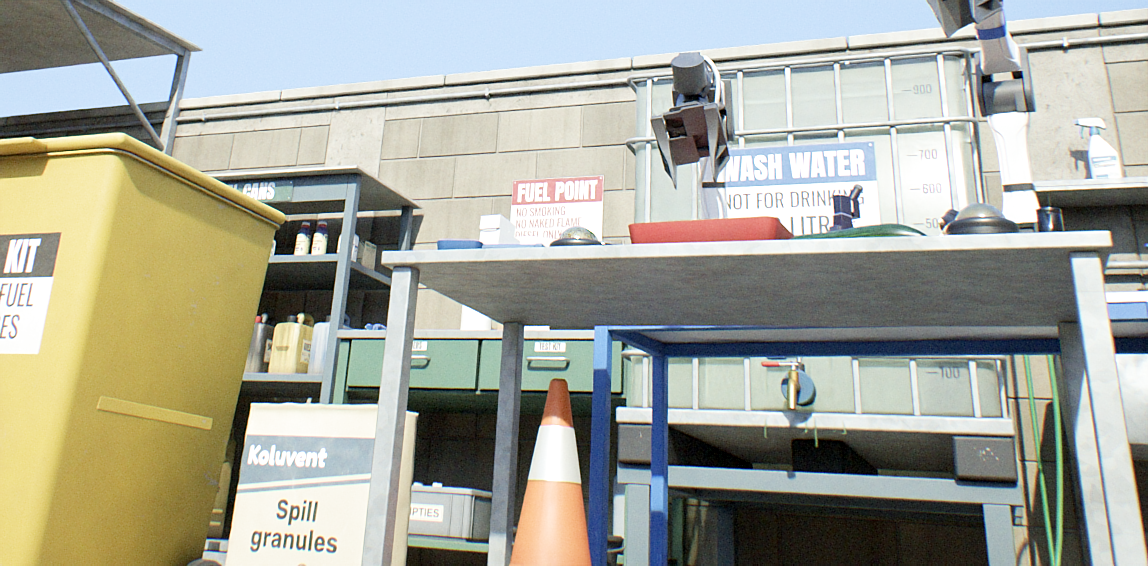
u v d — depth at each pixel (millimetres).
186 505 2033
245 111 5687
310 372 4414
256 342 4571
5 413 1815
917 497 2717
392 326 1646
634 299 1781
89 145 1944
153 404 1970
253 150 5562
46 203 1949
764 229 1543
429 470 4539
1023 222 1934
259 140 5573
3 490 1761
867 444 3085
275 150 5508
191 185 2094
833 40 4596
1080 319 1304
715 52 4781
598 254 1552
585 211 4728
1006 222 1390
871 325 1833
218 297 2153
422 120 5252
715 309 1807
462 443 4525
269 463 1893
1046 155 4113
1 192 2001
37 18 5637
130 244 1942
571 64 5032
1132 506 1211
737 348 2274
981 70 2058
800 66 4603
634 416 3029
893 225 1479
